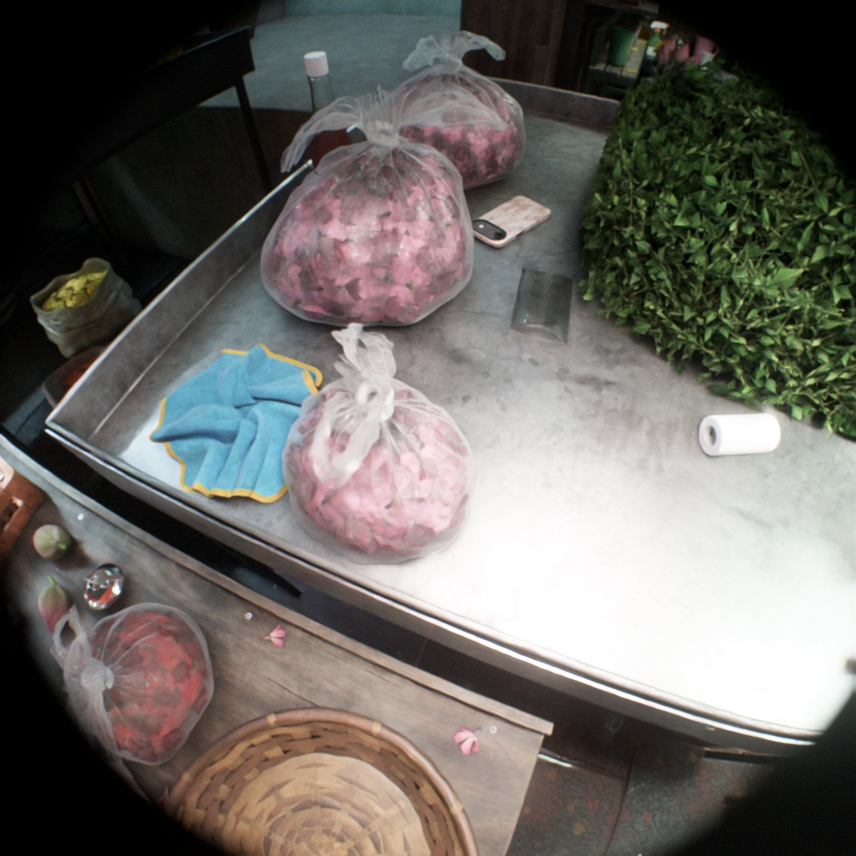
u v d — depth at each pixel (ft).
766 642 1.170
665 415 1.593
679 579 1.278
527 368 1.703
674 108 1.884
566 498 1.418
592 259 1.894
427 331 1.802
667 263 1.483
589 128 2.885
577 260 2.011
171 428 1.427
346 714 1.375
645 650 1.173
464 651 1.398
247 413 1.570
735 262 1.267
